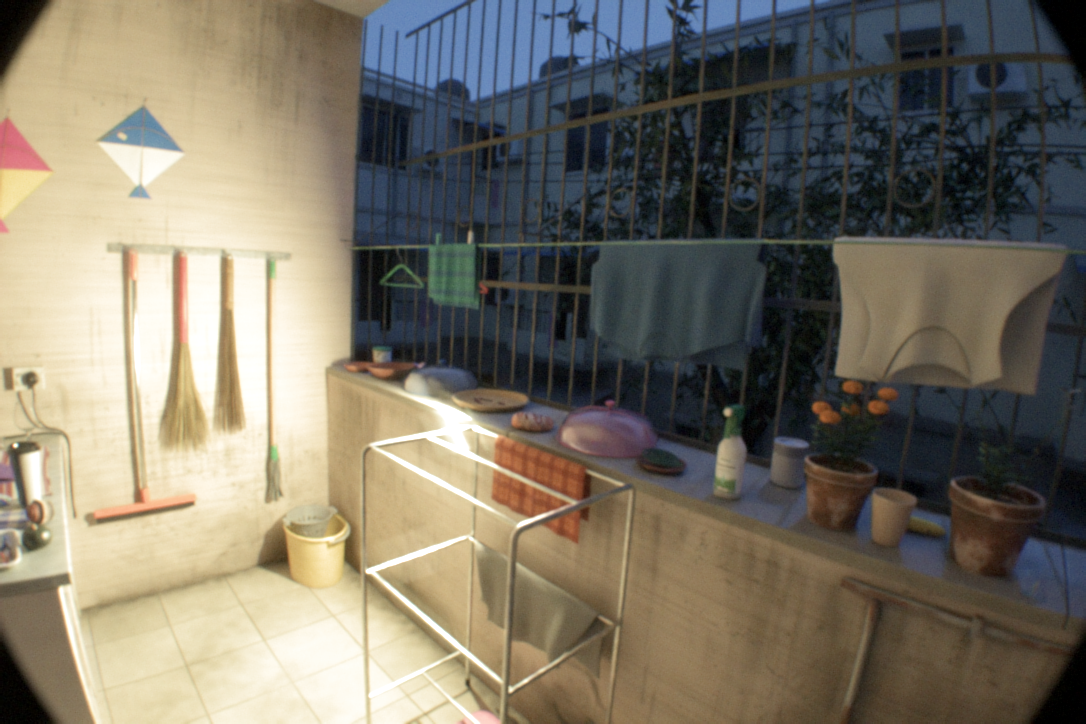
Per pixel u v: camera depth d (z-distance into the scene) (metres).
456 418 1.866
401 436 2.171
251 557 2.486
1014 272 0.917
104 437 1.981
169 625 1.974
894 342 1.086
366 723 1.629
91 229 1.855
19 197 1.648
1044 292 0.912
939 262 1.015
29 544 1.013
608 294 1.608
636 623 1.371
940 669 0.870
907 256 1.059
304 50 2.329
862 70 1.225
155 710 1.526
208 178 2.138
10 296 1.681
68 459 1.890
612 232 4.800
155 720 1.484
